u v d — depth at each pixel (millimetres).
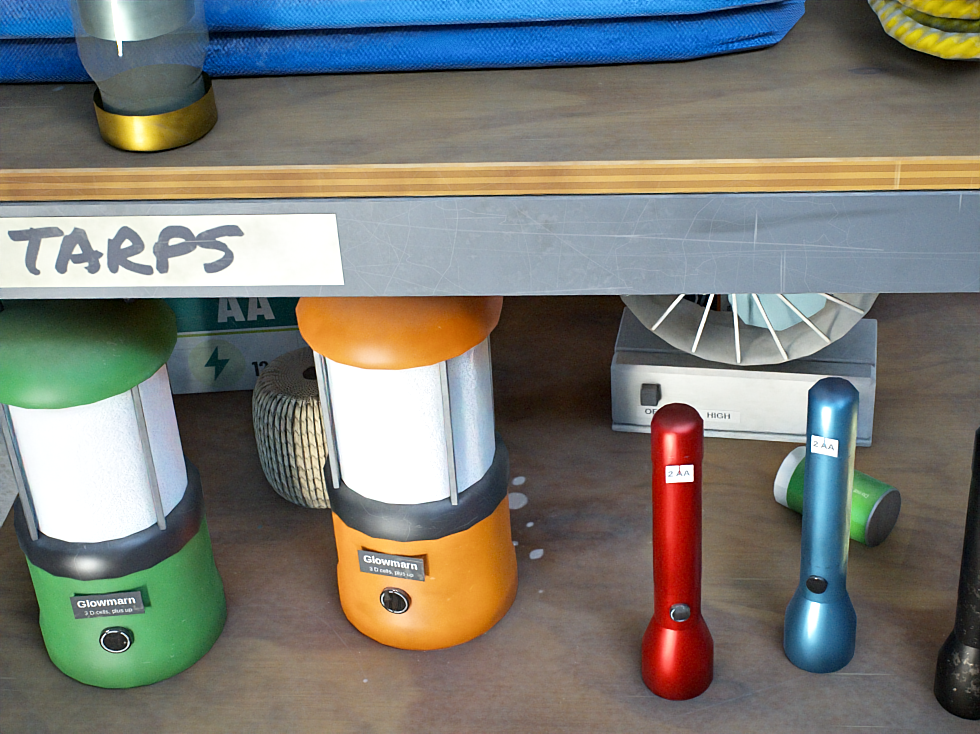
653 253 647
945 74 671
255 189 645
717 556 940
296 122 668
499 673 876
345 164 638
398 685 873
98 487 819
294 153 647
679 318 1021
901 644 877
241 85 699
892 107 651
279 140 657
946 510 961
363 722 854
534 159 633
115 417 803
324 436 957
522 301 1163
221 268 664
